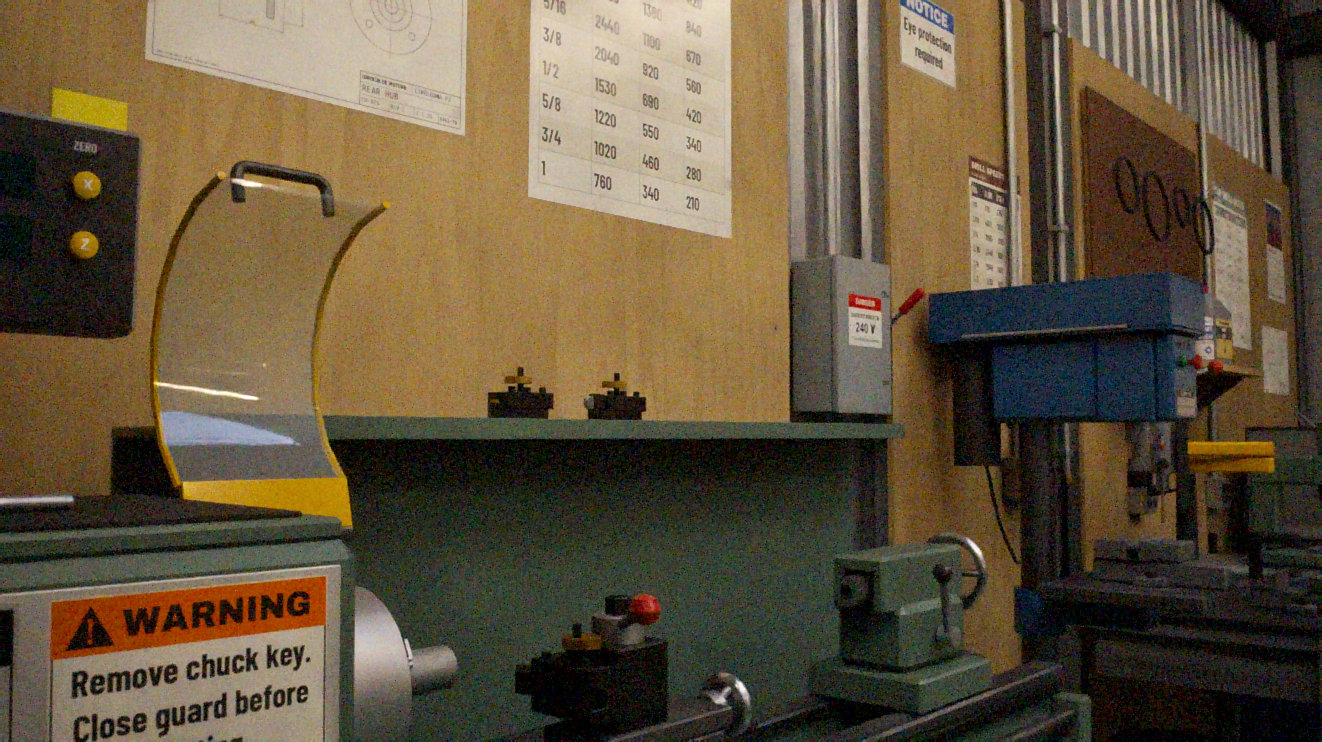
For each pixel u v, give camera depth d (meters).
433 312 1.437
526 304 1.555
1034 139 2.871
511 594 1.416
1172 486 3.555
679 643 1.648
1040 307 2.164
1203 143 3.915
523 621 1.428
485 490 1.392
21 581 0.576
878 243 2.339
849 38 2.375
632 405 1.487
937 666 1.485
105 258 0.818
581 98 1.651
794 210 2.222
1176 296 2.020
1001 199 2.696
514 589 1.420
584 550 1.514
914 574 1.487
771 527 1.827
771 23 2.019
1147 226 3.415
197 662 0.639
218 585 0.651
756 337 1.944
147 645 0.618
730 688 1.077
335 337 1.329
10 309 0.768
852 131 2.366
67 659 0.586
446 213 1.459
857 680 1.458
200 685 0.640
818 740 1.286
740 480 1.772
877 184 2.347
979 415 2.310
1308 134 5.109
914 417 2.338
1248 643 2.366
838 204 2.318
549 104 1.603
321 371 1.313
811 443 1.922
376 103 1.385
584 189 1.648
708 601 1.701
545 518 1.464
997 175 2.686
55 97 1.100
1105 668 2.627
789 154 2.228
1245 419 4.234
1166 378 2.021
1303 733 3.624
